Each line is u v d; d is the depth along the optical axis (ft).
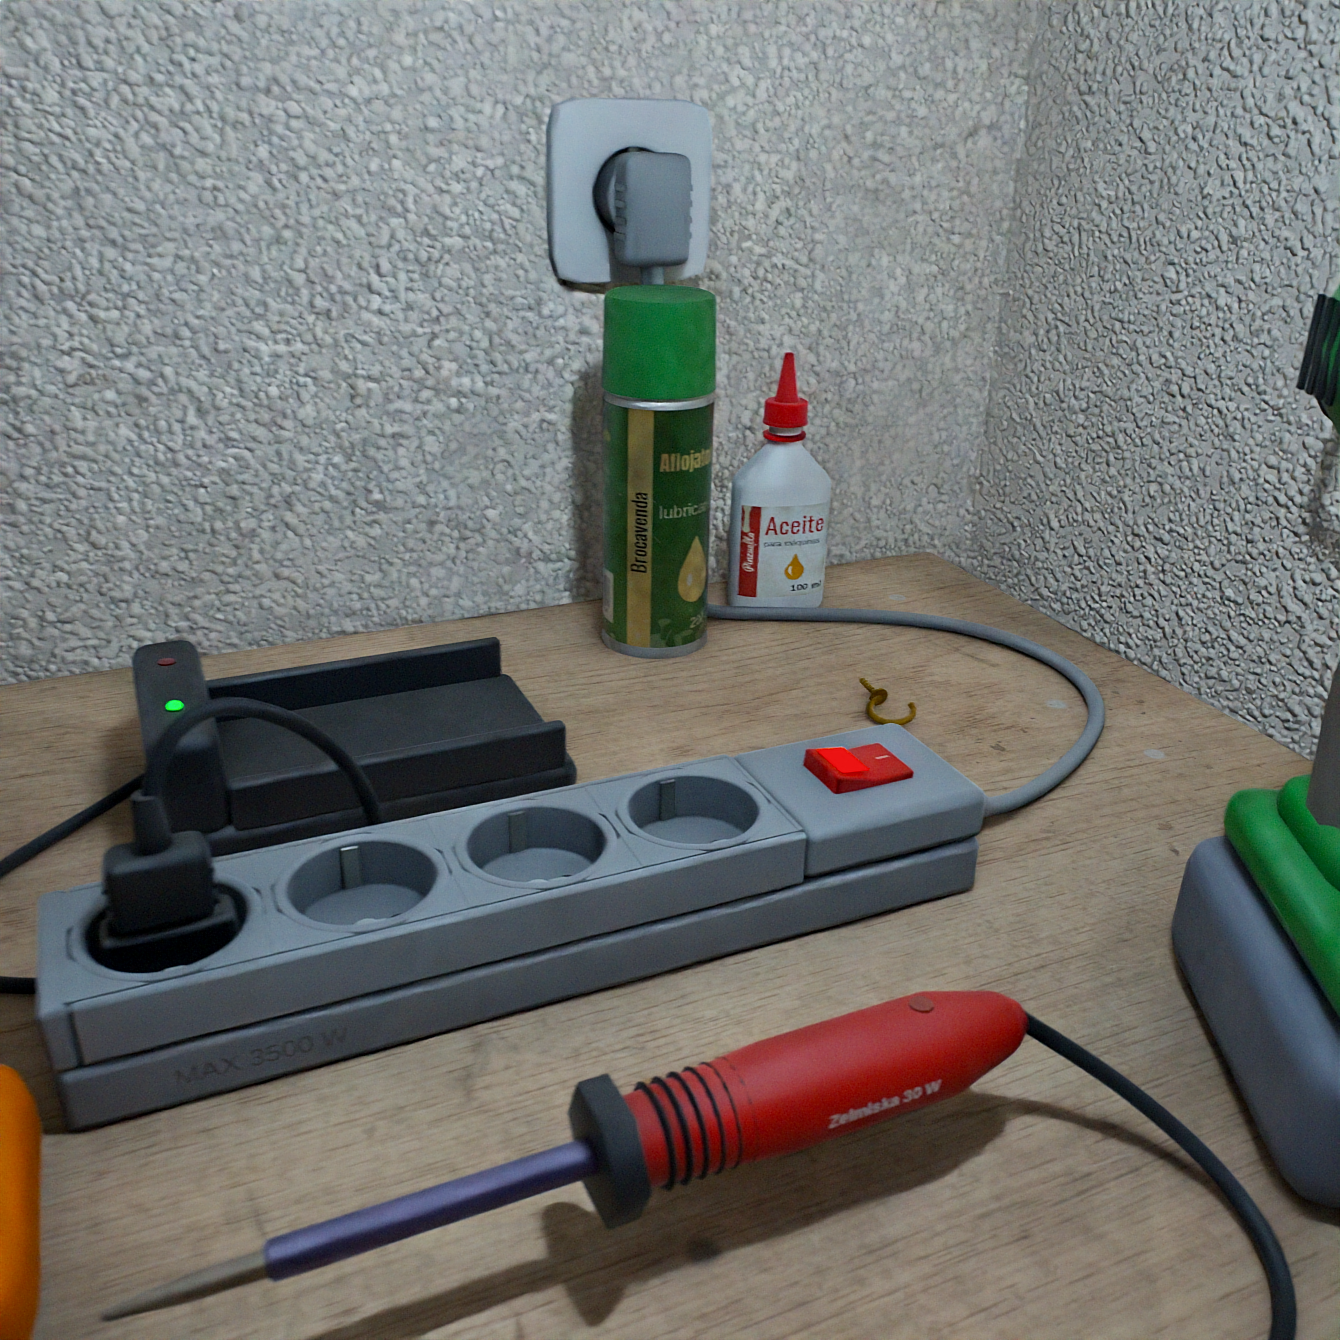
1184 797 1.581
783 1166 1.025
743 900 1.248
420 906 1.121
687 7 1.875
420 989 1.123
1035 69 2.142
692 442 1.803
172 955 1.083
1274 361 1.795
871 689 1.797
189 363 1.787
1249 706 1.933
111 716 1.719
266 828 1.407
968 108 2.135
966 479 2.454
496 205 1.876
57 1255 0.934
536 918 1.143
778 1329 0.891
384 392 1.918
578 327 2.004
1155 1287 0.929
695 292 1.773
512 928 1.136
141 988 1.012
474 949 1.128
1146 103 1.934
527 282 1.941
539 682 1.845
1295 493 1.797
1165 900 1.377
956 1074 0.964
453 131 1.809
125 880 1.035
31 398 1.722
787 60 1.971
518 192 1.881
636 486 1.819
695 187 1.962
